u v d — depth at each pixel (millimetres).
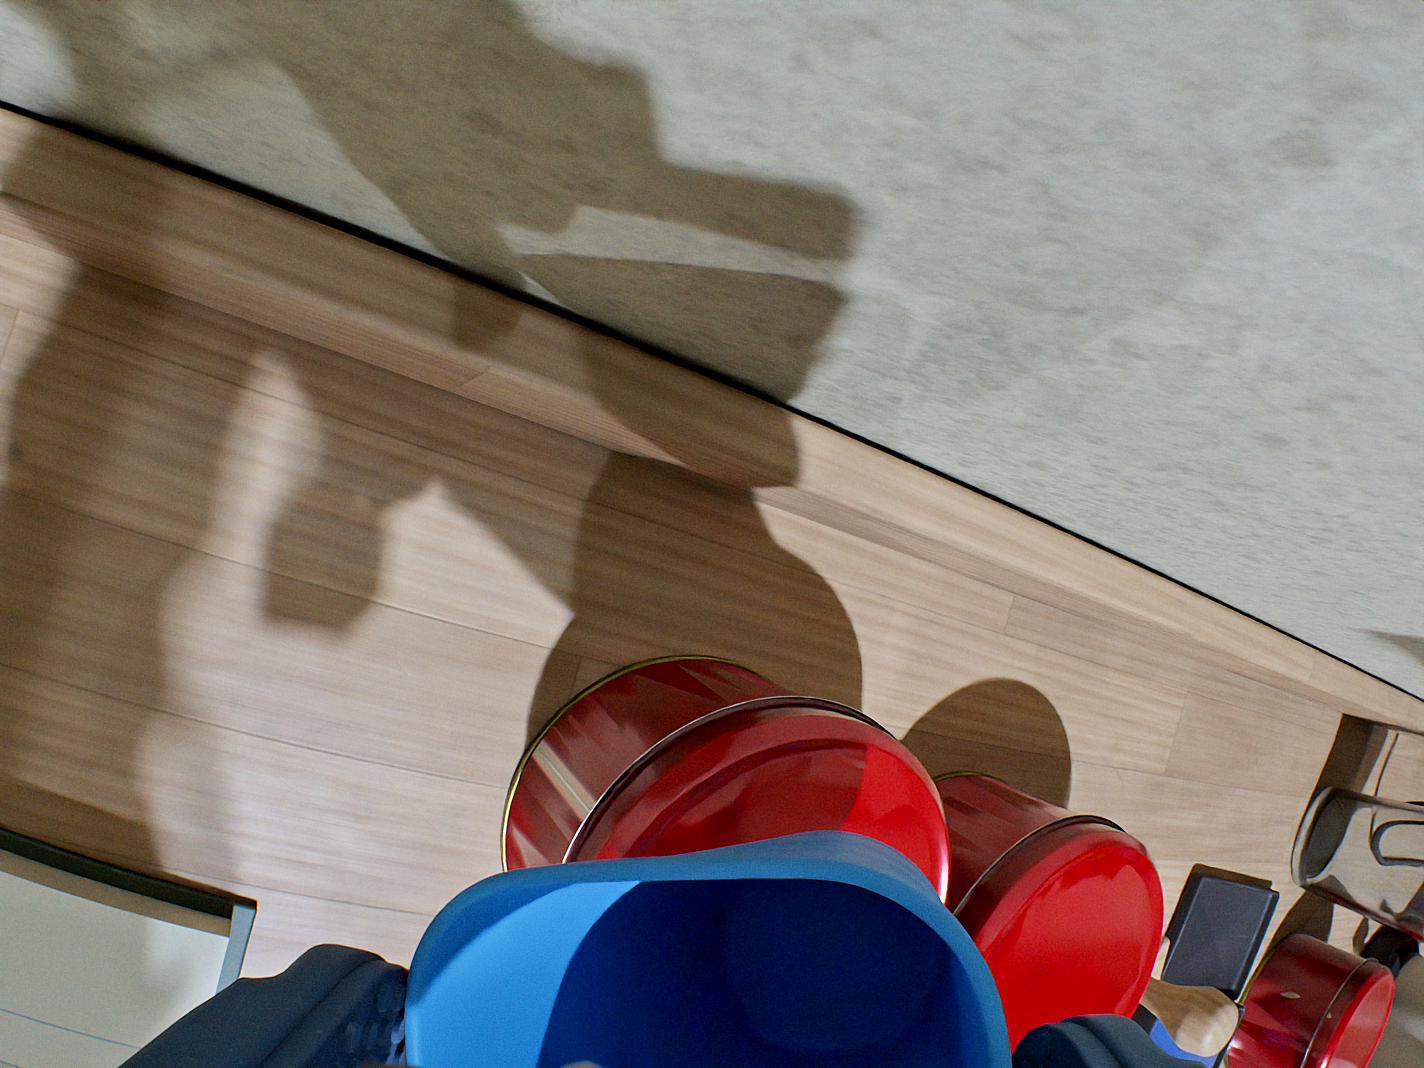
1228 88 52
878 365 148
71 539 171
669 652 248
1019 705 317
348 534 204
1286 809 438
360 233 154
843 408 186
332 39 81
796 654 268
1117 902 253
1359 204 58
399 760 212
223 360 187
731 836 182
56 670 170
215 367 186
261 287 141
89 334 171
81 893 164
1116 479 172
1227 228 70
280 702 197
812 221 99
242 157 125
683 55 71
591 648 236
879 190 86
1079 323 103
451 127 98
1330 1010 393
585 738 211
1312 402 99
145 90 103
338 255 146
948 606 297
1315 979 416
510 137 97
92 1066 161
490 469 220
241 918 190
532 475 226
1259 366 95
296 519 198
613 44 72
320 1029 64
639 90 79
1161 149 63
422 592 214
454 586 218
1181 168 64
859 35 62
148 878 179
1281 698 421
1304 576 203
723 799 181
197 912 184
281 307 155
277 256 140
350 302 147
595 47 73
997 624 309
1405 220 57
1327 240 65
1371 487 121
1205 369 102
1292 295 77
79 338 169
